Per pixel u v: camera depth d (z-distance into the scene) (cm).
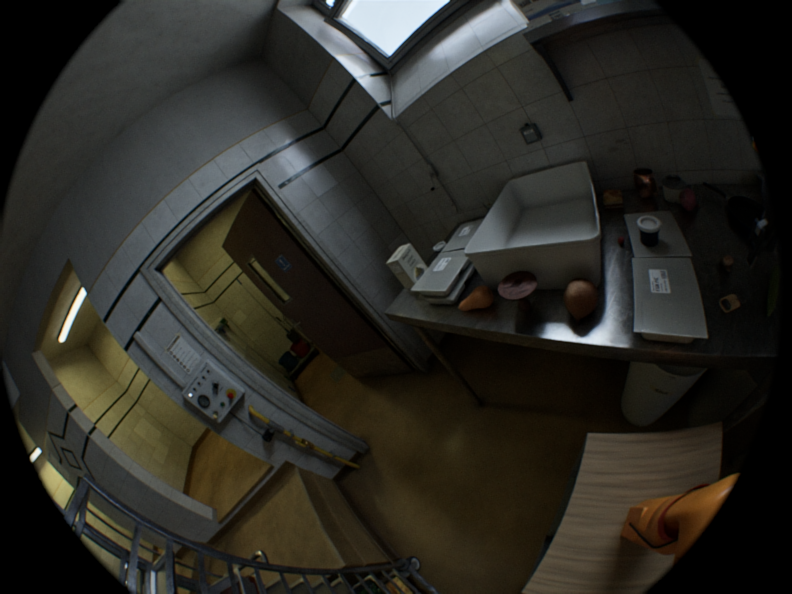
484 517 73.4
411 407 173.0
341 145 140.3
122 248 64.8
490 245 72.7
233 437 103.3
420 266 96.4
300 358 363.2
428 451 131.3
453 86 69.1
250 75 95.2
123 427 105.7
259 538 73.2
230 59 75.5
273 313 363.3
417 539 78.6
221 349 104.5
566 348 39.7
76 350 81.8
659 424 41.0
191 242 275.5
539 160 72.4
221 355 103.8
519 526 57.9
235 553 60.2
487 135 79.8
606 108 34.9
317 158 134.2
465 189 111.5
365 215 156.9
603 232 48.3
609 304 34.9
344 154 145.3
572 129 51.8
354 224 152.4
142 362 73.0
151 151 67.2
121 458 46.7
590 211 58.0
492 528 65.2
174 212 85.0
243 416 109.1
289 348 379.0
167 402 196.5
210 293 299.0
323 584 30.1
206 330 101.6
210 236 295.1
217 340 106.5
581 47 22.9
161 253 82.1
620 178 49.2
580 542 11.6
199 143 87.4
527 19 22.4
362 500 120.3
